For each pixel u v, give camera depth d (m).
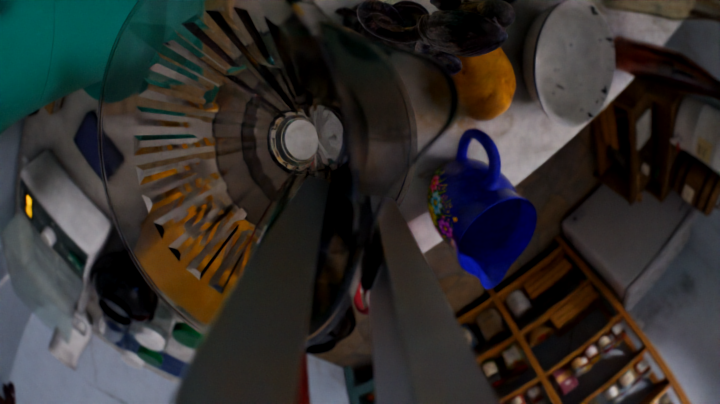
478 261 0.294
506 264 0.282
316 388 1.807
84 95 0.191
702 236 1.085
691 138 0.772
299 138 0.291
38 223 0.163
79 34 0.067
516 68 0.301
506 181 0.270
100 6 0.076
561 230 1.952
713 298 0.860
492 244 0.308
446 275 1.844
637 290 1.155
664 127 1.015
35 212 0.156
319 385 1.859
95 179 0.241
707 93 0.691
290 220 0.052
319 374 1.960
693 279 1.113
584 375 1.364
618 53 0.316
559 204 1.786
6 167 0.137
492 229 0.326
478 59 0.222
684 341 0.900
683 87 0.786
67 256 0.198
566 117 0.301
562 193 1.737
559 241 1.905
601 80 0.281
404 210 0.367
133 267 0.263
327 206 0.065
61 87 0.071
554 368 1.298
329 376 2.035
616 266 1.324
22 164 0.172
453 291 1.967
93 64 0.091
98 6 0.074
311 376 1.871
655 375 0.912
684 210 1.117
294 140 0.291
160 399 0.779
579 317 1.669
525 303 1.853
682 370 0.766
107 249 0.291
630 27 0.295
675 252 1.205
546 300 1.971
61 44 0.055
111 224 0.265
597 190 1.762
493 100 0.238
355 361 2.243
